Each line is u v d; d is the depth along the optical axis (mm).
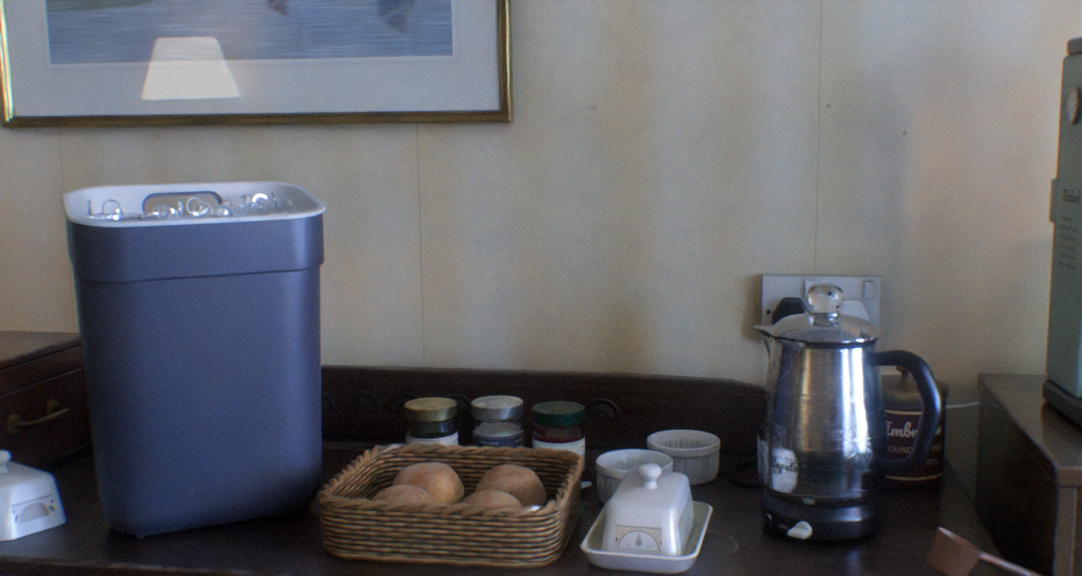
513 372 1553
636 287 1554
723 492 1358
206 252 1176
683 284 1542
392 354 1628
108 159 1657
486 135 1557
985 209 1462
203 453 1217
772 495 1216
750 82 1488
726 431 1513
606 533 1137
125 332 1163
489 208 1572
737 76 1489
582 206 1550
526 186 1558
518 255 1575
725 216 1519
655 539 1121
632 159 1529
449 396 1568
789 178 1498
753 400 1500
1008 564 1095
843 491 1171
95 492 1385
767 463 1208
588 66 1520
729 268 1528
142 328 1166
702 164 1514
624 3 1500
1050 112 1431
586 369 1583
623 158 1530
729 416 1509
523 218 1566
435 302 1605
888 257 1491
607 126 1528
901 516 1269
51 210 1684
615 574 1118
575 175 1545
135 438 1187
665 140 1517
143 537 1233
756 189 1507
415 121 1547
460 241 1586
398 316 1618
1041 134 1437
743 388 1500
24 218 1694
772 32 1473
